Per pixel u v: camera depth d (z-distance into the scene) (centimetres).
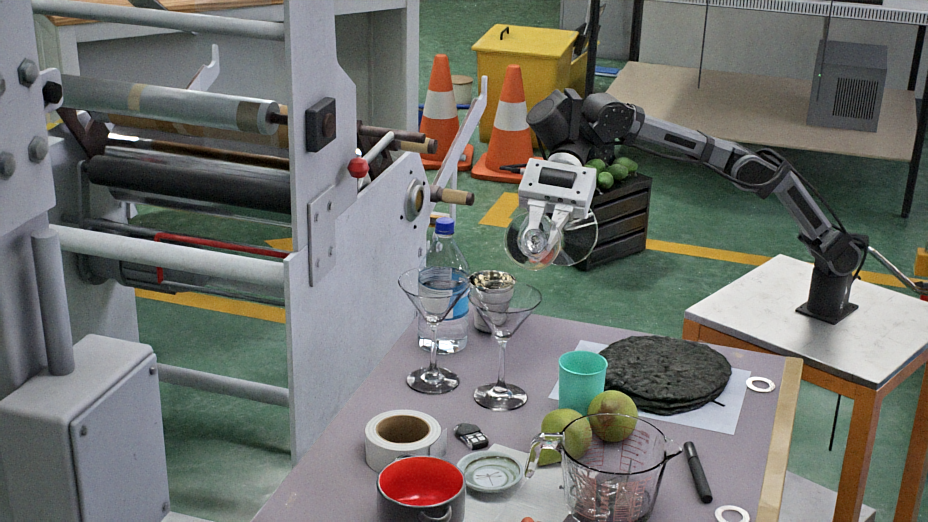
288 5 205.3
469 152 521.0
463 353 209.5
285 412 333.2
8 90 103.1
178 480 303.2
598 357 190.0
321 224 230.5
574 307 395.3
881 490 306.5
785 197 211.1
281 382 347.7
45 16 369.6
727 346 221.9
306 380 237.2
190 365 355.2
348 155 240.2
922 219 471.0
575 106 191.1
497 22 743.5
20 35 103.5
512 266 422.8
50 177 110.4
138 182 281.7
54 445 107.9
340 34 444.0
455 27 729.6
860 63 489.9
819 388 351.8
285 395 318.7
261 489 300.6
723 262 430.1
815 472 313.1
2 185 104.2
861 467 210.2
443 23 737.9
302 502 169.7
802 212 212.9
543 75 518.5
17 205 106.5
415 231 286.8
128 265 299.2
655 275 418.9
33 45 105.3
